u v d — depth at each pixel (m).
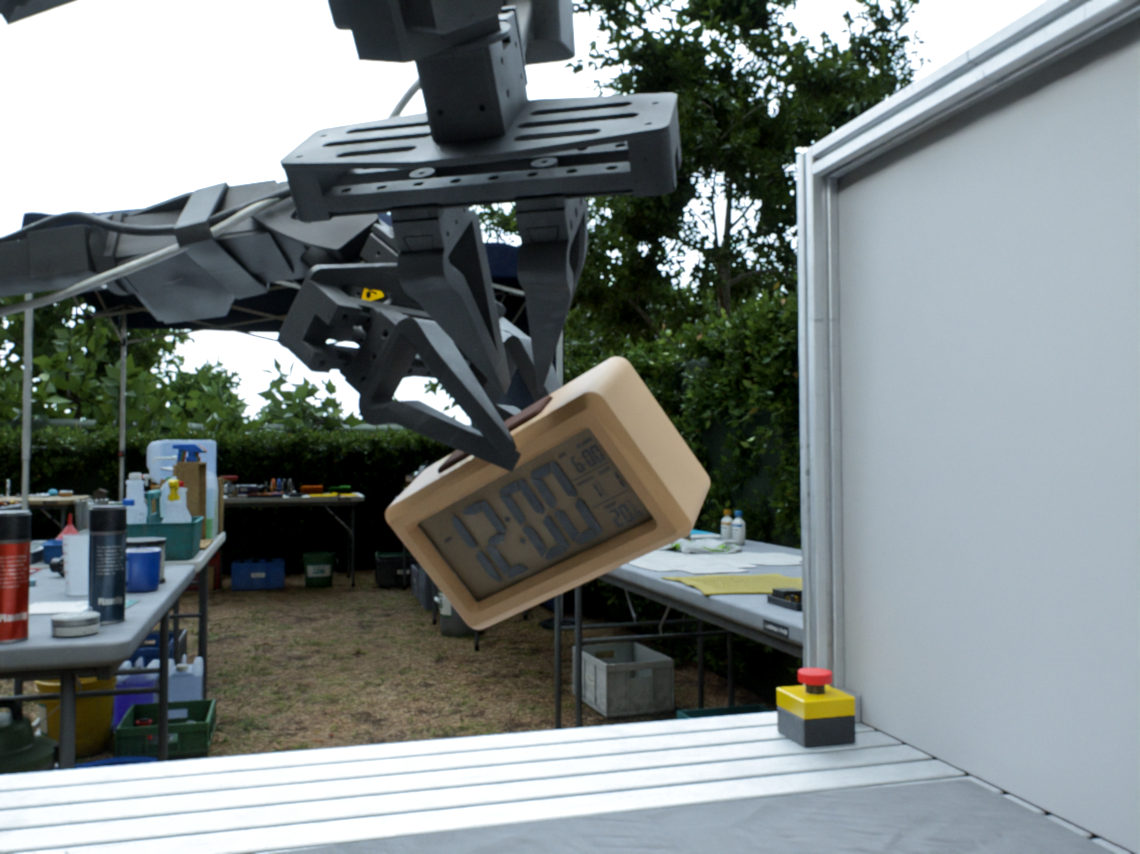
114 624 1.771
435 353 0.415
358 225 0.491
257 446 8.458
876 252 1.173
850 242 1.231
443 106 0.341
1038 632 0.907
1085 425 0.853
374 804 0.918
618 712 3.780
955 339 1.028
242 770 1.024
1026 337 0.925
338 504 7.606
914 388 1.097
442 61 0.332
